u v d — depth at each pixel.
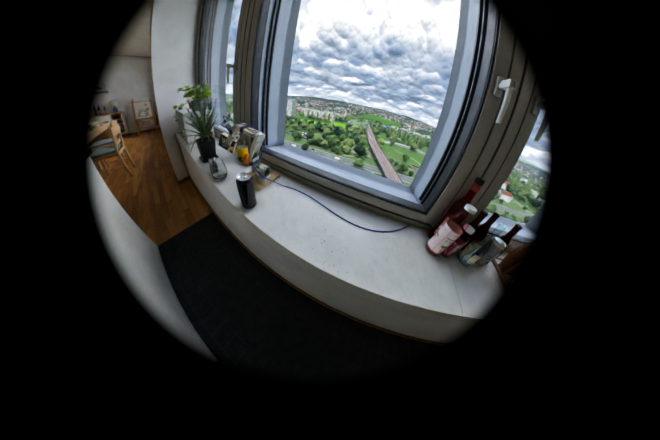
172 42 0.654
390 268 0.287
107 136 0.869
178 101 0.961
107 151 0.597
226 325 0.307
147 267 0.270
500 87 0.164
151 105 2.172
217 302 0.393
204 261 0.576
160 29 0.494
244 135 0.807
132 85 1.650
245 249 0.769
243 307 0.420
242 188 0.388
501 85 0.160
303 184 0.659
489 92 0.200
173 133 0.994
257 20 0.482
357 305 0.340
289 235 0.376
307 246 0.349
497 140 0.219
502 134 0.205
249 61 0.592
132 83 1.631
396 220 0.482
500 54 0.142
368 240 0.388
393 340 0.303
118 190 0.640
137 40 0.943
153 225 0.601
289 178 0.688
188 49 0.841
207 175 0.554
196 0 0.619
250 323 0.354
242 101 0.716
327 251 0.340
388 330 0.345
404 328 0.279
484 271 0.197
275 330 0.353
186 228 0.730
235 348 0.225
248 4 0.462
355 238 0.394
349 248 0.356
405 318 0.243
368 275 0.271
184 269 0.469
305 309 0.483
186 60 0.877
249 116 0.724
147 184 0.919
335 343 0.320
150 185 0.929
